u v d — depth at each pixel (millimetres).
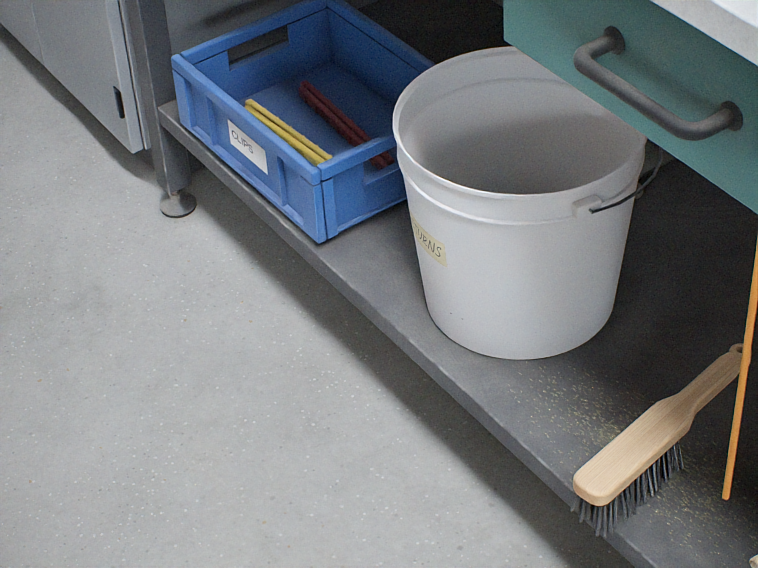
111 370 2148
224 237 2347
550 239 1694
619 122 1824
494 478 1968
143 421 2073
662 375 1804
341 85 2247
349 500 1954
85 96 2451
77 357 2170
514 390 1800
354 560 1883
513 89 1882
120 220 2391
